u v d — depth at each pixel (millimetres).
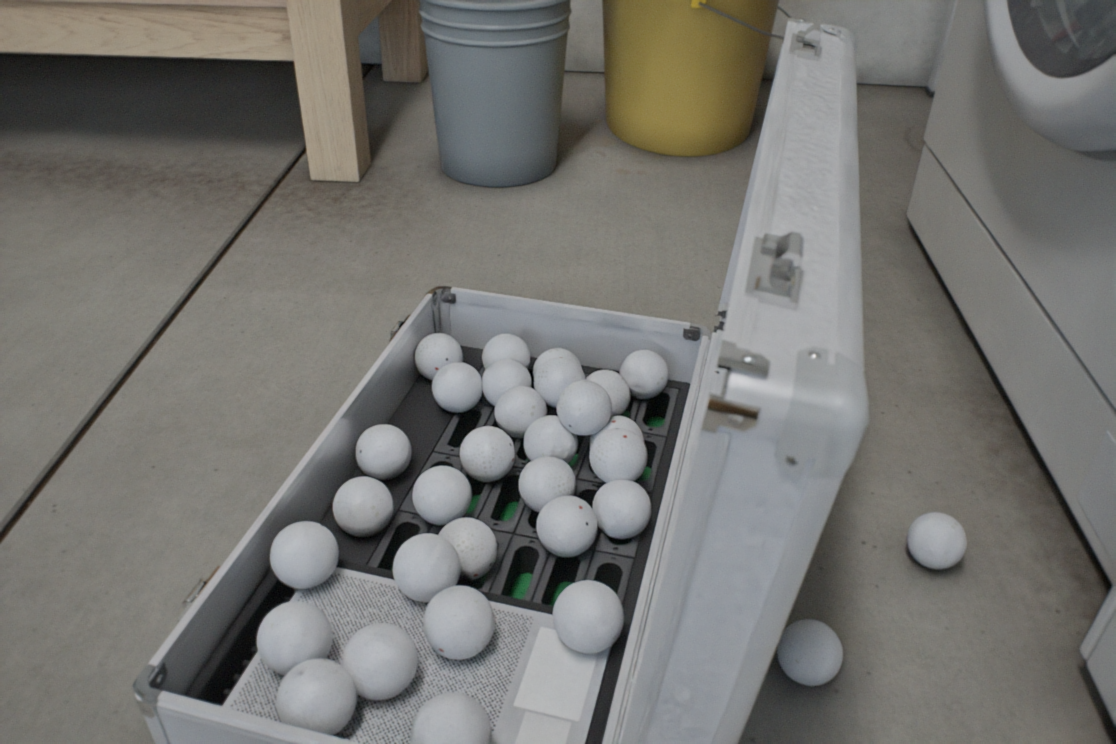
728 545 315
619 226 1180
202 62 1731
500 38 1141
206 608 540
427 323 836
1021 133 855
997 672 624
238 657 571
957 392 894
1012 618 663
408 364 806
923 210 1121
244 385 881
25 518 728
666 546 573
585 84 1656
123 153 1355
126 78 1646
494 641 561
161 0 1166
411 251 1113
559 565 656
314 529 582
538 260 1100
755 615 330
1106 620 584
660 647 351
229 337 950
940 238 1058
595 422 692
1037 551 719
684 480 615
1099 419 698
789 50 565
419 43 1611
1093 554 717
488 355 804
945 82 1061
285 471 781
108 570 685
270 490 761
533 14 1137
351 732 508
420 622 572
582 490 707
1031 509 758
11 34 1212
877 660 631
